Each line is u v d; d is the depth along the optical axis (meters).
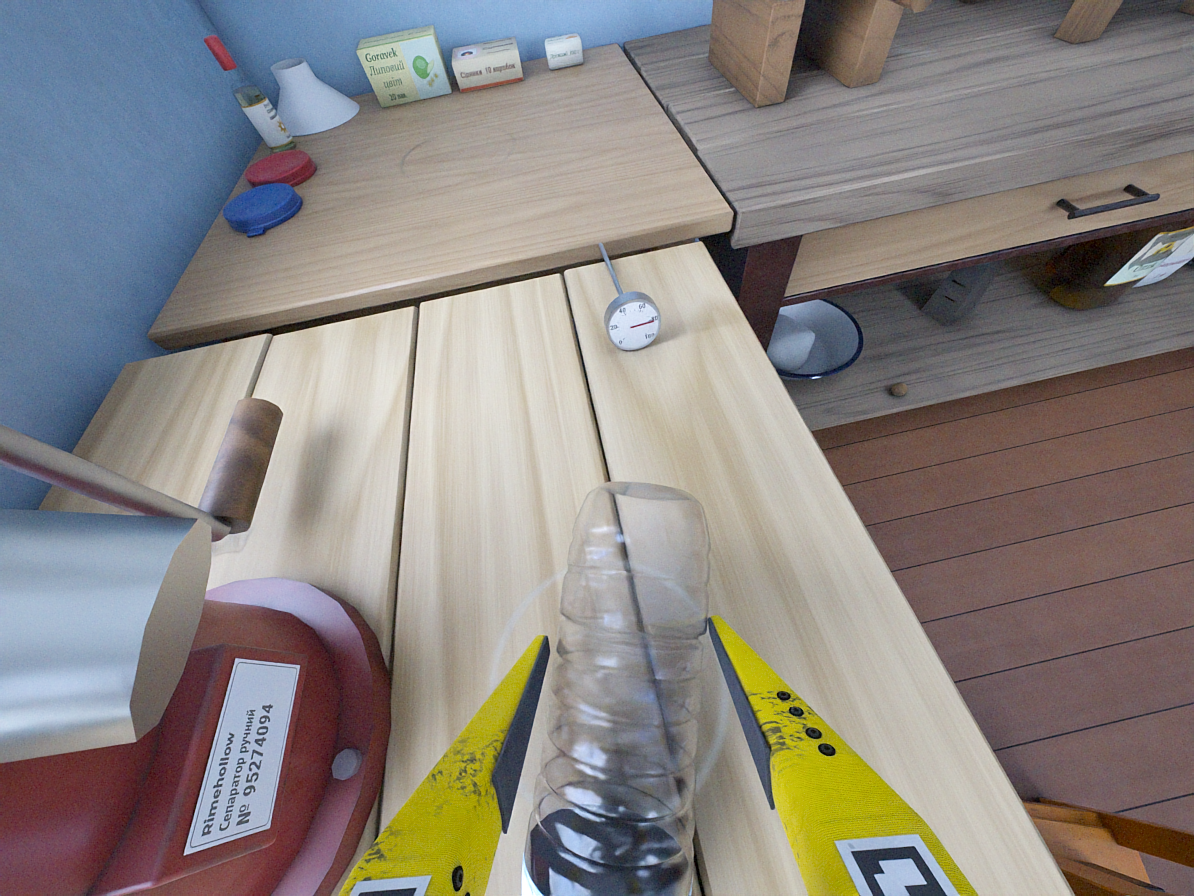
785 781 0.089
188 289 0.451
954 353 1.024
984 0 0.663
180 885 0.137
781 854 0.174
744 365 0.316
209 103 0.602
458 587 0.248
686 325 0.345
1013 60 0.541
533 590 0.242
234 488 0.248
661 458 0.280
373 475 0.297
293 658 0.177
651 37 0.732
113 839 0.120
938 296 1.056
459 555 0.258
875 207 0.453
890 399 0.972
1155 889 0.520
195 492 0.305
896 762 0.186
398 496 0.286
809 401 0.992
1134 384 1.180
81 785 0.116
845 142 0.475
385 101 0.676
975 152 0.437
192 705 0.139
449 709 0.214
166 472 0.317
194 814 0.128
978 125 0.465
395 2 0.664
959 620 0.916
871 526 1.043
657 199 0.451
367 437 0.316
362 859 0.083
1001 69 0.531
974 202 0.528
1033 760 0.782
